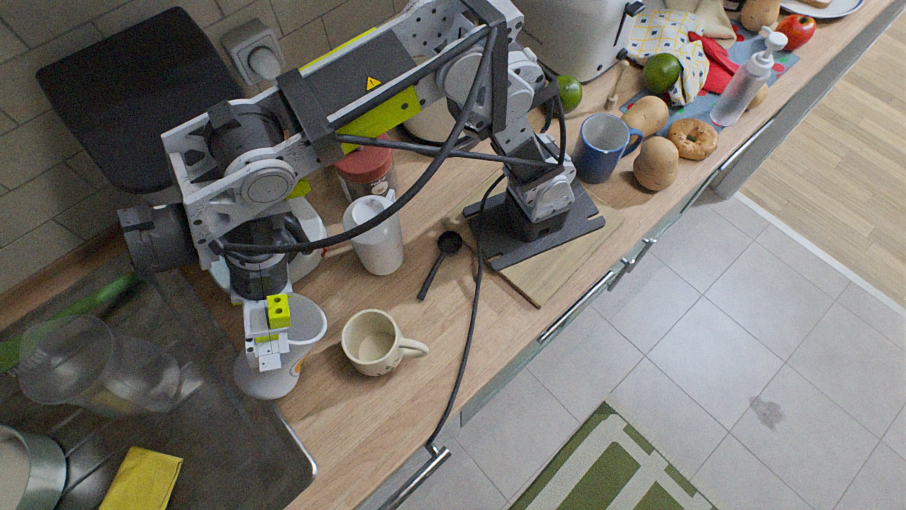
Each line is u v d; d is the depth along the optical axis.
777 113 1.533
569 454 1.494
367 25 0.895
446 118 0.819
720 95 0.946
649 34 0.995
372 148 0.758
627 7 0.824
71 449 0.676
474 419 1.550
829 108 2.101
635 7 0.824
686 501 1.432
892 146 2.004
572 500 1.438
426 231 0.821
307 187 0.450
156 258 0.405
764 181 1.937
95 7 0.587
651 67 0.901
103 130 0.511
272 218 0.439
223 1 0.687
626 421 1.536
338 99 0.380
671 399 1.567
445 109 0.802
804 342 1.643
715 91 0.941
